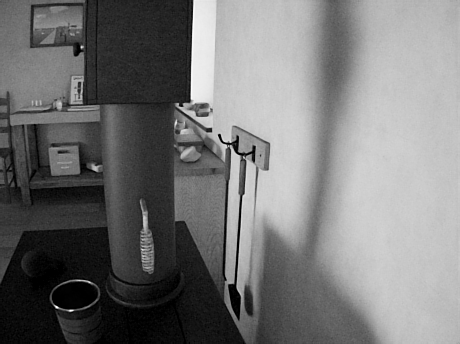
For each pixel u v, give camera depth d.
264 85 1.075
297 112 0.888
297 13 0.848
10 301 0.549
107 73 0.472
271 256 1.081
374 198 0.619
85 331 0.451
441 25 0.437
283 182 0.984
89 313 0.450
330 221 0.763
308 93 0.830
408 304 0.522
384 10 0.552
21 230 2.352
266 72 1.055
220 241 1.534
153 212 0.567
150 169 0.546
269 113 1.052
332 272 0.755
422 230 0.502
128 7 0.456
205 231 1.496
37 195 3.050
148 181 0.549
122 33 0.464
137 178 0.541
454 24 0.413
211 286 0.671
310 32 0.798
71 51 3.086
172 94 0.510
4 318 0.500
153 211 0.567
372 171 0.623
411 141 0.524
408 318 0.518
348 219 0.698
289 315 0.965
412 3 0.486
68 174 2.990
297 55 0.867
